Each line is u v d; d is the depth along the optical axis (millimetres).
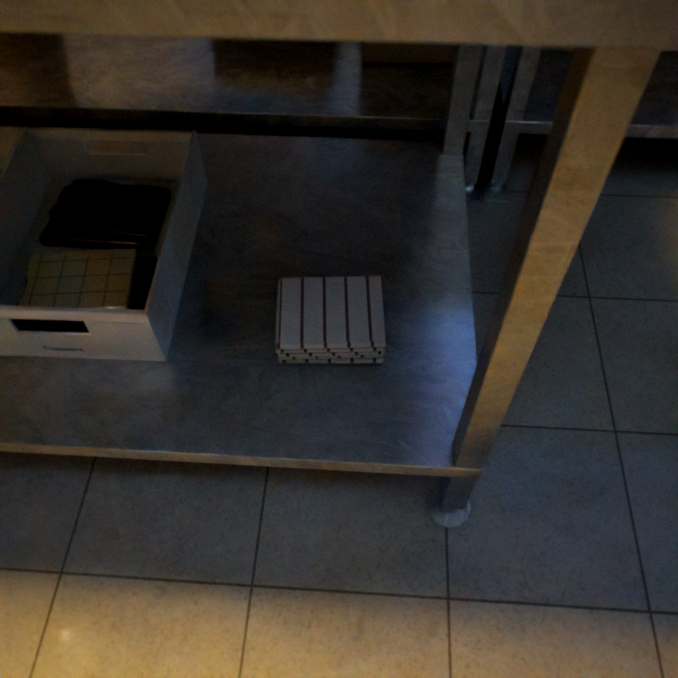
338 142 1281
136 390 968
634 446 1124
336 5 344
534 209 512
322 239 1135
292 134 1607
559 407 1169
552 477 1094
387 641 954
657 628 960
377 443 914
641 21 341
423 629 963
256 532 1048
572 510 1062
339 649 949
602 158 451
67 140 1149
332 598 989
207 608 983
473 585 997
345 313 975
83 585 1004
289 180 1221
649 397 1178
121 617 977
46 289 1016
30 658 947
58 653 950
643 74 397
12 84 1402
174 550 1033
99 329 932
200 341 1016
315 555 1026
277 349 954
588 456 1115
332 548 1032
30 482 1100
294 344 945
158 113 1353
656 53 386
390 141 1281
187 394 963
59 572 1016
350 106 1345
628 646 946
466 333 1019
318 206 1181
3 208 1065
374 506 1070
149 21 359
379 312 976
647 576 1002
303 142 1283
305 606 983
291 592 995
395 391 962
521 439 1134
